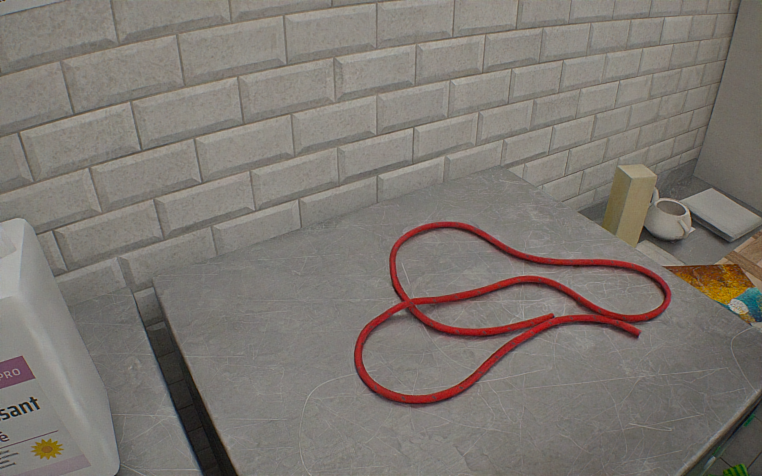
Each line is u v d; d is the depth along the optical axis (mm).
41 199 652
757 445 1726
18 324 350
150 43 632
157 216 761
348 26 768
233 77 717
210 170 771
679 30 1222
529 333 642
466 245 806
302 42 744
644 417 541
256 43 709
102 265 750
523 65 996
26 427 395
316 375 603
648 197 1213
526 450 516
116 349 629
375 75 838
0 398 369
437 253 790
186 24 645
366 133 887
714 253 1279
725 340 628
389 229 841
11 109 576
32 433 401
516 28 939
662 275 741
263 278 745
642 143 1383
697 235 1346
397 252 793
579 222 856
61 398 401
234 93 730
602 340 639
